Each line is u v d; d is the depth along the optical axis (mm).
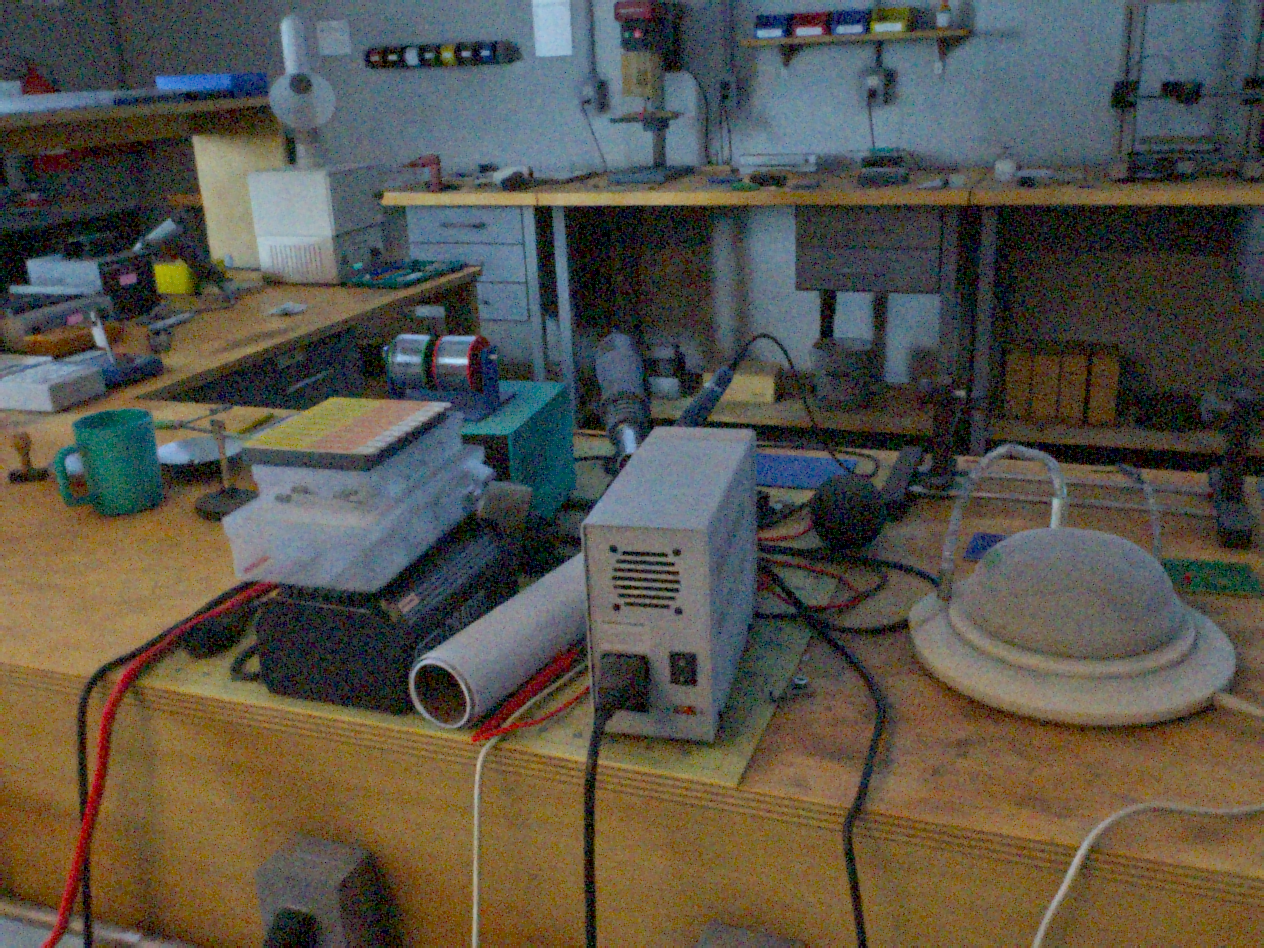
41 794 993
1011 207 3846
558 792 799
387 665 829
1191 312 3818
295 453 839
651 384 4140
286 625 850
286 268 2559
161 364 1843
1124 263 3840
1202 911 666
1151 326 3873
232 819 920
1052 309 3962
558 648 886
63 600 1061
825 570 1035
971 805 719
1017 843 692
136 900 994
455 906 867
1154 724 794
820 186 3569
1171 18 3576
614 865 803
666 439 904
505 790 815
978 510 1169
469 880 854
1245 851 668
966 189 3337
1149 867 668
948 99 3864
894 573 1038
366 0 4456
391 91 4540
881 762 766
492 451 1067
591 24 4190
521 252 3870
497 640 839
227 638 950
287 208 2510
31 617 1030
